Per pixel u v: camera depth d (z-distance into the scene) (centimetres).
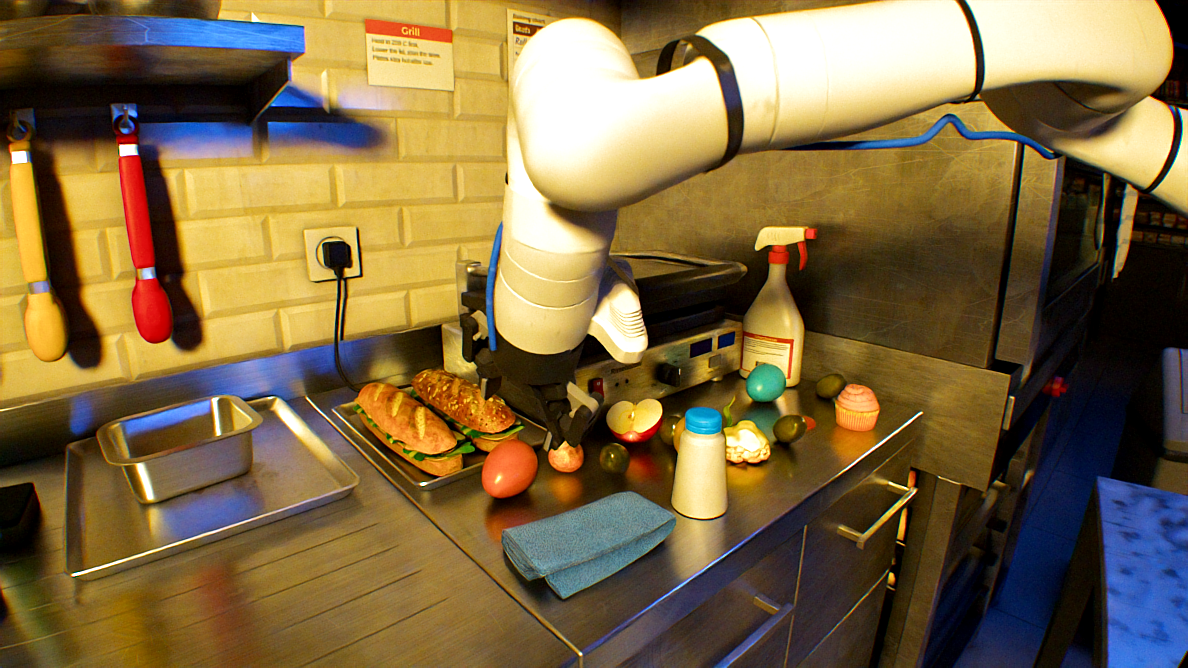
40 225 63.4
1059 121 32.4
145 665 39.8
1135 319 405.8
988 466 83.0
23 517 53.3
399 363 105.2
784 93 27.7
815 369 103.0
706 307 99.3
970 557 142.6
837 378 90.7
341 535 58.1
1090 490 223.6
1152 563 50.1
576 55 27.3
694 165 29.6
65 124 67.8
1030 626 154.2
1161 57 26.8
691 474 60.7
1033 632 151.8
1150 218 387.3
